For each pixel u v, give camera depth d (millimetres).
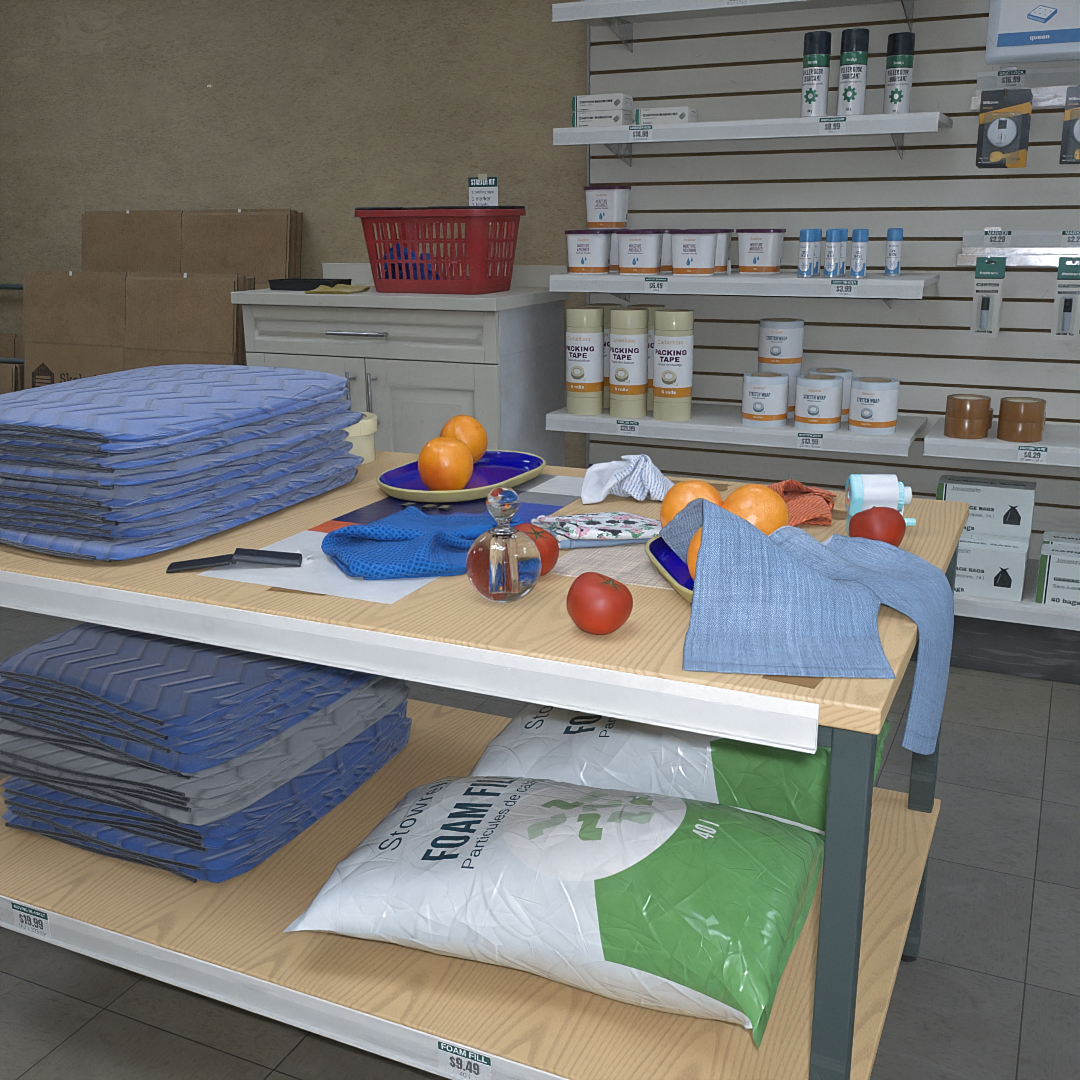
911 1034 1613
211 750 1494
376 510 1584
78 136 4136
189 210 3926
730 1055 1207
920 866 1552
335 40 3609
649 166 3276
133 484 1346
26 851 1609
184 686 1543
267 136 3804
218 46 3794
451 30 3440
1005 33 2654
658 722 1020
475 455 1794
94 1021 1655
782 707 972
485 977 1335
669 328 3038
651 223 3316
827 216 3108
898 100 2832
